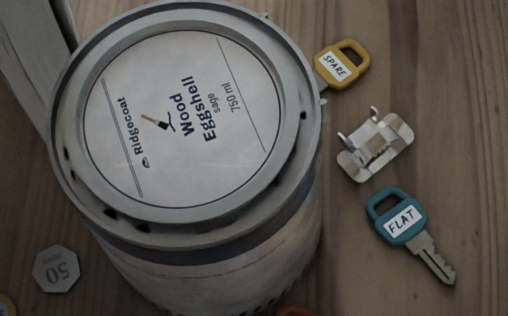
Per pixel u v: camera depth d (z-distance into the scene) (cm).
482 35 48.7
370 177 44.1
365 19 49.3
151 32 35.2
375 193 43.6
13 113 46.1
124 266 35.0
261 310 39.9
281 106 33.4
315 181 34.4
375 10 49.7
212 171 31.9
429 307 40.2
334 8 49.7
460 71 47.4
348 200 43.4
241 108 33.3
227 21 35.0
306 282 41.0
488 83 47.0
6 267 41.2
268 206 31.5
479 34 48.7
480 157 44.6
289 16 49.5
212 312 38.0
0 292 40.4
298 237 35.7
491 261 41.5
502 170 44.2
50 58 37.5
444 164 44.4
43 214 42.9
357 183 43.9
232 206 30.7
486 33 48.8
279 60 34.0
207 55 34.6
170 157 32.2
